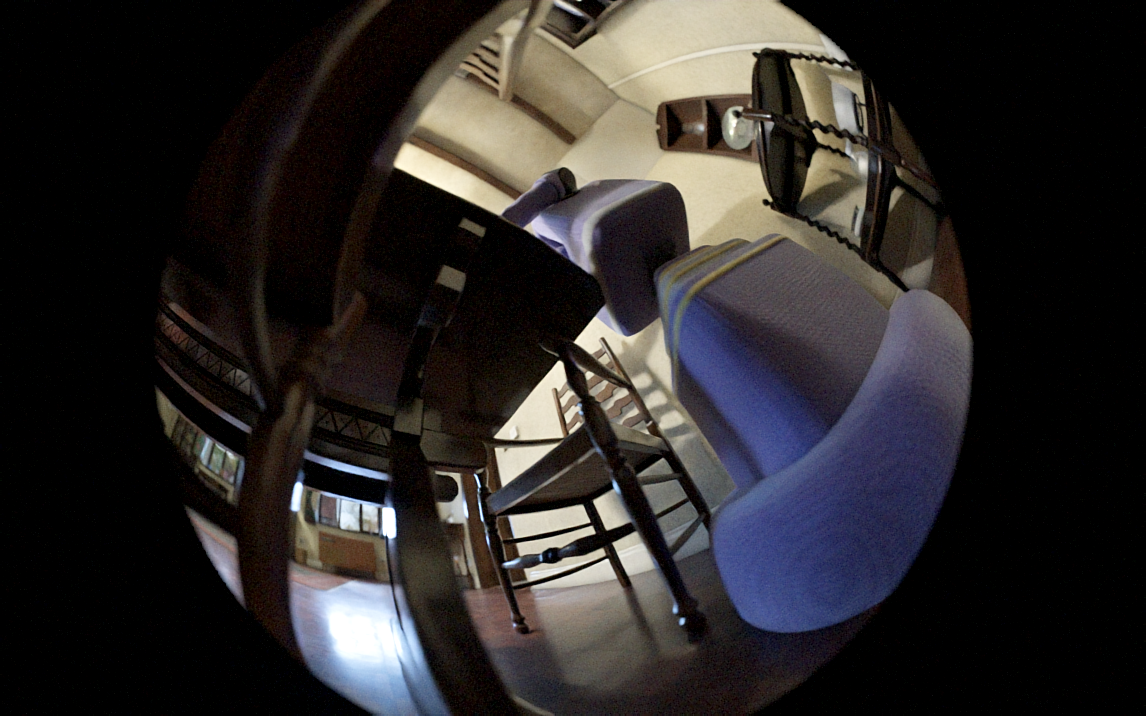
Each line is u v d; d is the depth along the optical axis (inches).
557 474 17.96
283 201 2.54
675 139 47.23
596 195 22.25
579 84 41.62
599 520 29.74
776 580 3.08
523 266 19.64
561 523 44.52
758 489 7.08
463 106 38.84
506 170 57.32
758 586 3.67
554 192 24.75
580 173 59.53
